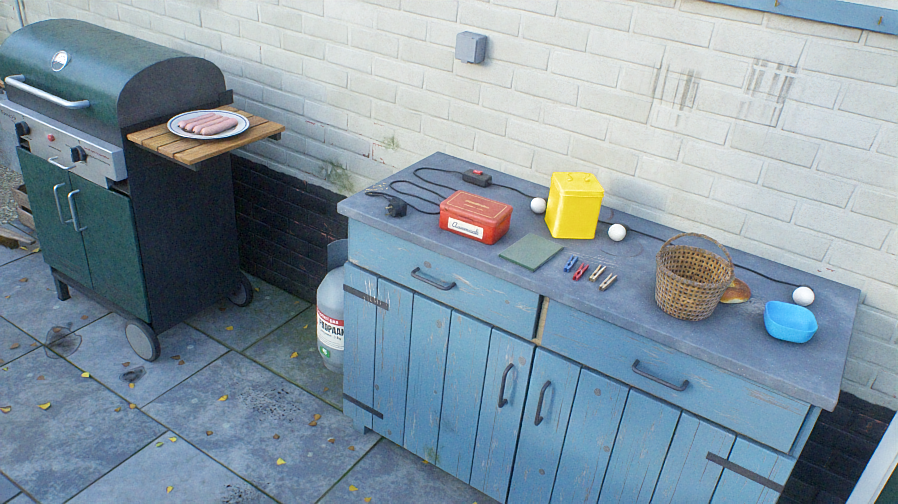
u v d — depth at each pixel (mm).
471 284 1698
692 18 1639
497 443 1873
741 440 1458
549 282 1577
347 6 2173
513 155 2056
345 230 2584
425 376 1925
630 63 1762
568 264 1640
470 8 1942
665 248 1536
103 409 2272
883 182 1556
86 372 2405
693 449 1533
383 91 2227
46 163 2340
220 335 2647
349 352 2070
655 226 1863
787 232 1713
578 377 1633
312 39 2307
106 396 2324
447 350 1842
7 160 3676
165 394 2351
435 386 1919
